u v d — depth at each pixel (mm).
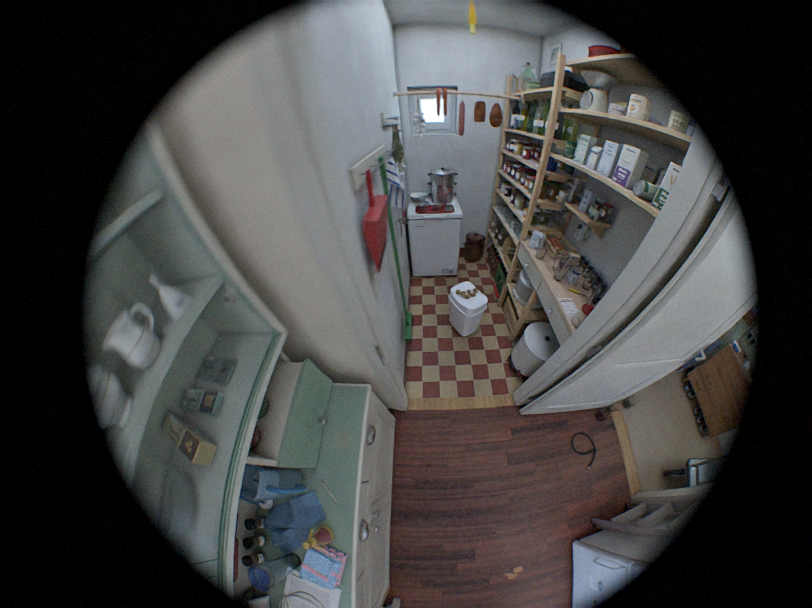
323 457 638
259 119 191
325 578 336
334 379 1032
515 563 782
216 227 329
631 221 776
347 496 554
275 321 465
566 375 1022
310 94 207
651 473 921
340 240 412
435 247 2199
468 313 1670
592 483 1036
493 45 928
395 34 890
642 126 348
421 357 1861
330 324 624
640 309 542
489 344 1908
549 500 1034
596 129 789
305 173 274
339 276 461
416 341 1972
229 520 206
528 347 1413
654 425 1172
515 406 1521
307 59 165
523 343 1486
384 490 961
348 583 350
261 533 423
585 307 893
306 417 596
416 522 1041
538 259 1353
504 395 1587
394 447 1384
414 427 1476
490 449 1333
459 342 1941
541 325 1521
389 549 865
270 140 220
